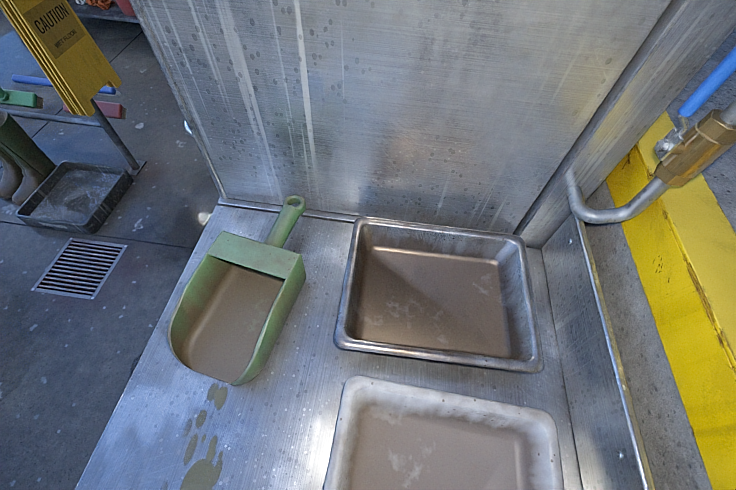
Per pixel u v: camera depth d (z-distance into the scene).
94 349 1.418
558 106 0.482
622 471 0.426
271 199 0.742
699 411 0.409
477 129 0.530
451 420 0.514
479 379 0.573
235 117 0.573
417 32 0.427
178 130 2.181
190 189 1.916
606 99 0.470
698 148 0.408
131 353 1.416
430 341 0.600
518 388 0.567
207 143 0.631
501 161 0.575
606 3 0.377
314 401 0.543
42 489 1.159
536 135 0.525
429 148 0.573
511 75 0.456
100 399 1.317
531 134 0.525
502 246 0.667
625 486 0.418
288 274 0.553
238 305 0.619
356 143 0.584
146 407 0.527
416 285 0.660
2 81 2.376
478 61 0.446
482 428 0.512
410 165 0.609
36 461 1.201
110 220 1.777
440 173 0.615
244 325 0.599
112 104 1.741
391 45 0.444
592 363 0.510
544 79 0.454
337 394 0.550
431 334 0.607
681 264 0.461
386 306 0.633
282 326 0.586
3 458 1.202
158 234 1.743
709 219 0.491
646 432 0.487
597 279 0.539
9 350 1.401
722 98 0.676
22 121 2.161
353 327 0.595
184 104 0.568
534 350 0.538
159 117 2.242
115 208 1.821
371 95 0.507
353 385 0.488
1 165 1.951
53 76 1.385
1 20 2.822
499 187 0.624
